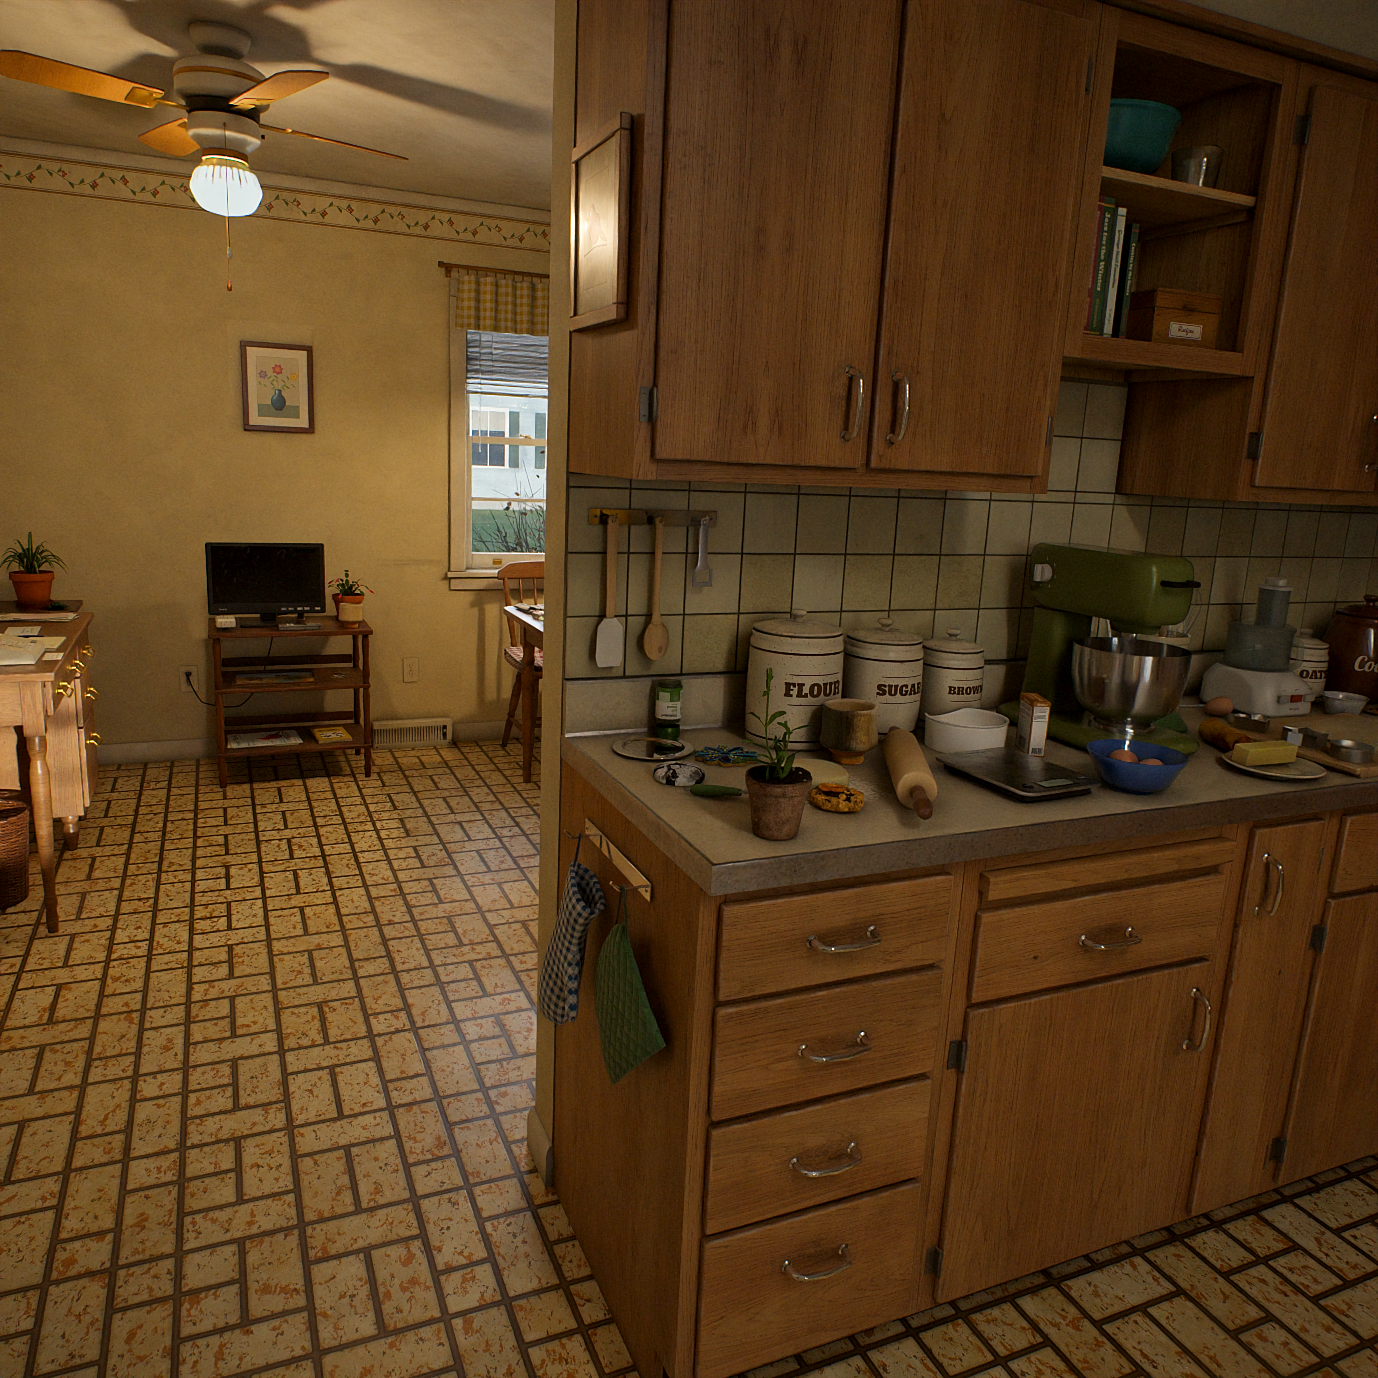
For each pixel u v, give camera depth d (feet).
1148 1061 5.782
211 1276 5.922
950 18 5.049
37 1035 8.170
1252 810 5.593
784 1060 4.747
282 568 14.199
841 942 4.736
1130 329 6.439
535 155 12.586
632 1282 5.449
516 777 15.098
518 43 9.081
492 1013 8.818
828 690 6.016
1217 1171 6.260
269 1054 8.077
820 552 6.564
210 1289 5.832
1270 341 6.402
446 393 15.582
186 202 13.755
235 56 9.182
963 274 5.377
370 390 15.151
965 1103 5.274
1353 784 5.908
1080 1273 6.256
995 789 5.442
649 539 6.089
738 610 6.437
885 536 6.732
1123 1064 5.702
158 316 13.902
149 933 9.913
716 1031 4.576
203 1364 5.358
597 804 5.626
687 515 6.137
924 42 5.022
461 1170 6.894
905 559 6.830
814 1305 5.149
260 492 14.851
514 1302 5.849
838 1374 5.485
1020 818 5.075
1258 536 8.100
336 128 11.848
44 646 10.118
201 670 15.030
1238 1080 6.152
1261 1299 6.116
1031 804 5.295
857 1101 4.978
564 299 5.741
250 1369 5.343
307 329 14.653
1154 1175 6.021
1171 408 6.980
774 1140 4.823
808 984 4.712
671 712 6.134
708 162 4.725
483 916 10.617
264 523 14.957
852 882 4.756
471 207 15.136
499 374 15.959
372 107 11.033
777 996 4.698
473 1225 6.413
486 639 16.611
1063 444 7.152
